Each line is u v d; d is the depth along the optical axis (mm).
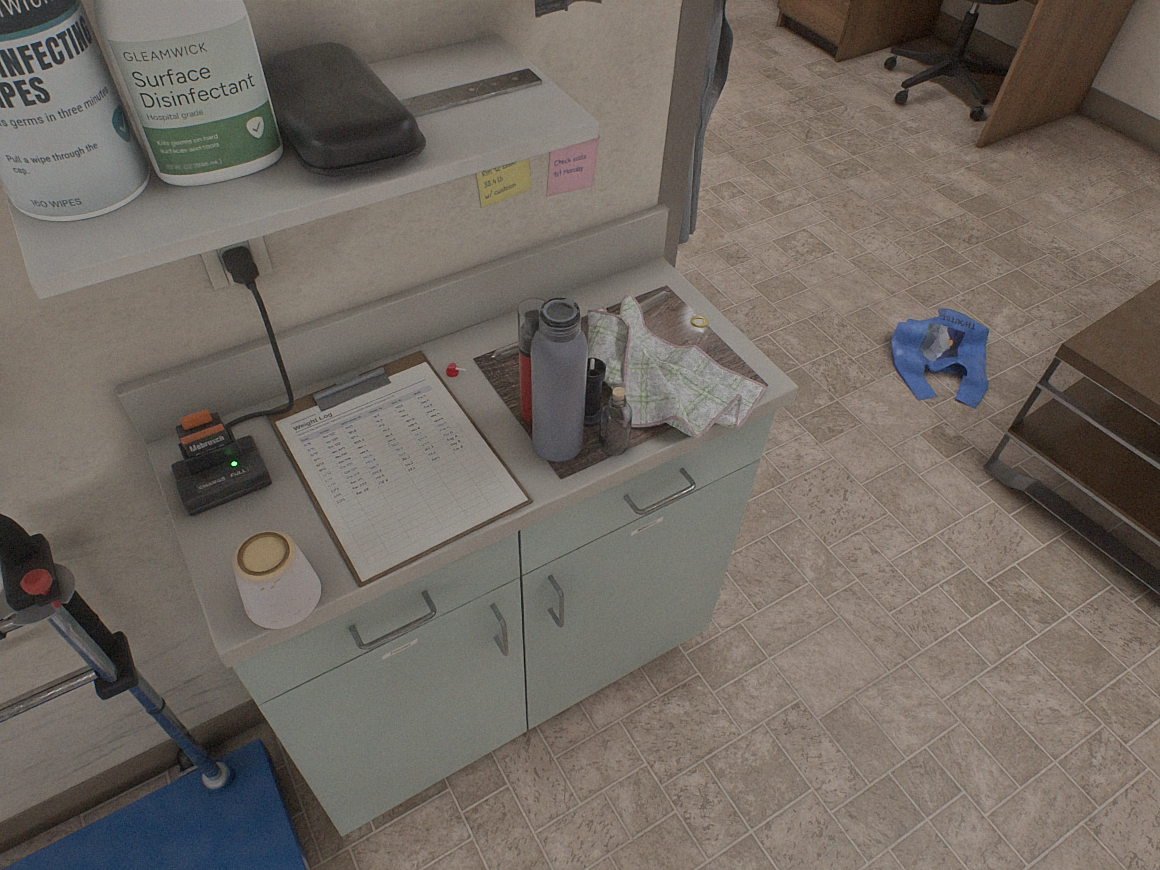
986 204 2957
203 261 952
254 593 857
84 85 647
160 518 1183
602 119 1114
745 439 1238
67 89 637
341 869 1520
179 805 1500
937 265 2723
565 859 1539
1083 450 2004
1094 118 3363
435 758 1441
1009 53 3563
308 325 1082
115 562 1195
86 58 644
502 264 1174
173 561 1255
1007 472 2153
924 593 1924
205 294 984
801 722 1718
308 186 746
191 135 704
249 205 725
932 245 2793
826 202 2942
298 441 1066
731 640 1834
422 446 1065
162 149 709
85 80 647
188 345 1018
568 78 1044
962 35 3318
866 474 2148
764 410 1151
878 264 2719
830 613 1884
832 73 3569
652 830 1576
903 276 2682
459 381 1148
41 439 1001
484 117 831
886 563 1974
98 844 1456
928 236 2825
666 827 1580
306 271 1034
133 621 1298
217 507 1002
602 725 1703
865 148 3182
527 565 1150
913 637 1851
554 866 1531
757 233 2814
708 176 3032
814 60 3644
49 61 619
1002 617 1889
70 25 623
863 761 1670
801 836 1576
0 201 806
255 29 819
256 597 862
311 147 726
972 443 2226
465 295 1174
